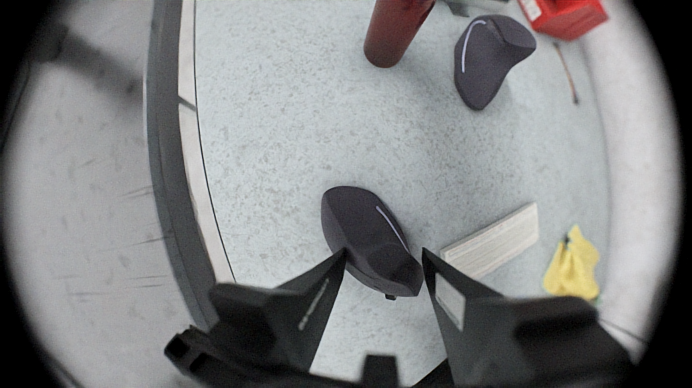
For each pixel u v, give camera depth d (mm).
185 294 128
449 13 167
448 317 65
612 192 215
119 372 112
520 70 179
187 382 123
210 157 145
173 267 125
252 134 149
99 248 112
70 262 106
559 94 190
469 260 163
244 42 145
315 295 75
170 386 120
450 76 167
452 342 59
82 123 107
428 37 164
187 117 955
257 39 146
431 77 165
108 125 111
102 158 112
